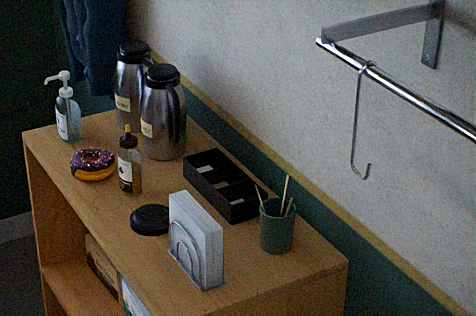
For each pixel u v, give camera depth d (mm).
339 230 1693
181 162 1987
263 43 1773
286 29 1682
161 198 1858
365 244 1624
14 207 3257
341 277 1692
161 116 1926
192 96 2145
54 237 2268
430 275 1470
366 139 1537
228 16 1877
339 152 1624
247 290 1597
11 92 3040
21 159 3181
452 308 1439
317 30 1588
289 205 1628
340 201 1664
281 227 1654
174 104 1874
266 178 1908
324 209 1723
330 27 1198
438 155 1374
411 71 1382
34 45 3005
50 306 2364
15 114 3086
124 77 2032
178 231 1642
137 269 1647
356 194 1609
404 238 1510
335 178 1659
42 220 2224
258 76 1826
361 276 1664
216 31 1945
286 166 1816
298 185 1791
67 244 2300
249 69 1853
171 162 1987
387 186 1516
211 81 2030
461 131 1016
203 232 1537
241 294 1587
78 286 2221
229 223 1777
